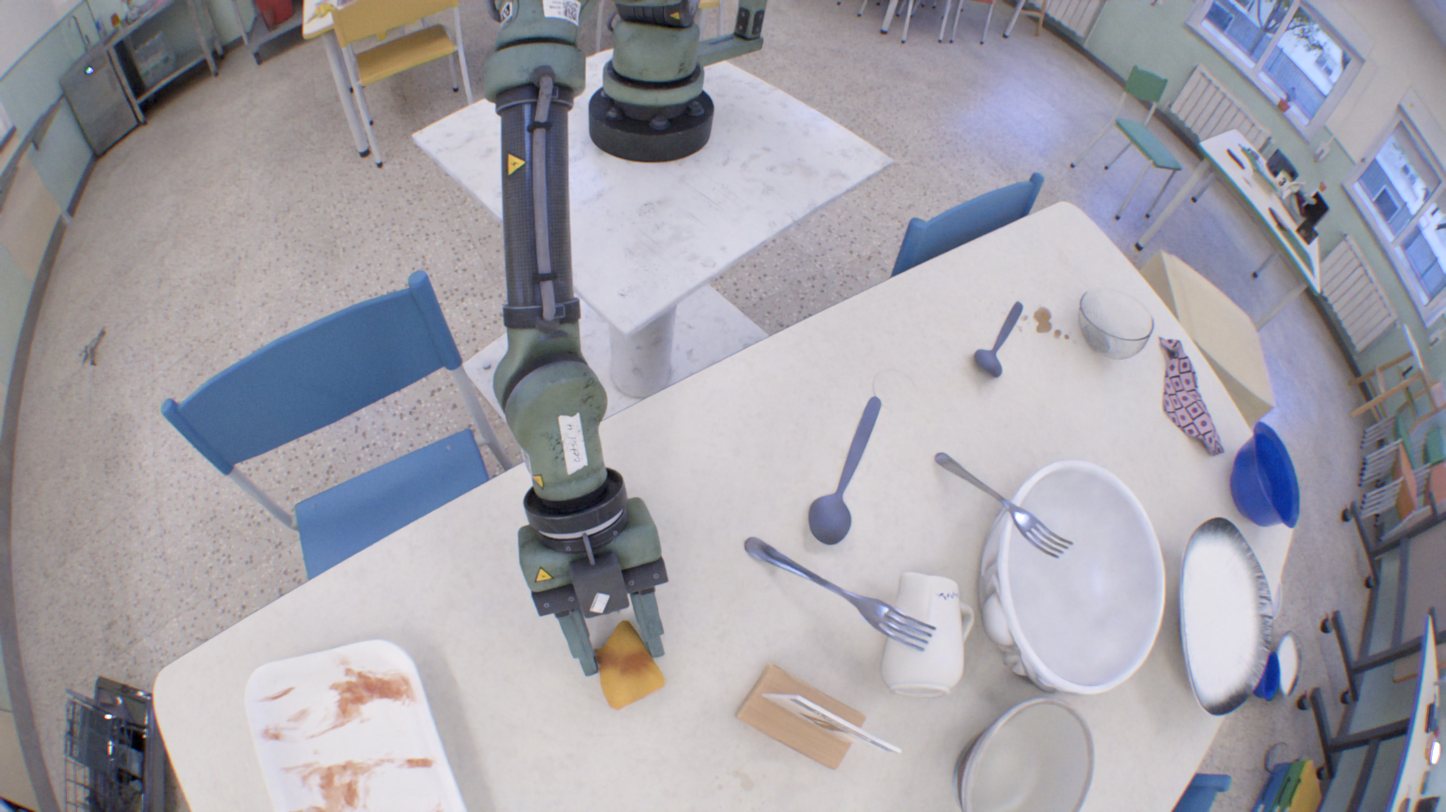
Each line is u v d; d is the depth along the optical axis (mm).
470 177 623
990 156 1995
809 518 500
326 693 366
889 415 573
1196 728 430
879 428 564
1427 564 738
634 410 540
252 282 1295
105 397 1033
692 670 438
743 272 1478
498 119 686
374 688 380
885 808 394
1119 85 3197
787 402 564
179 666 341
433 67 1890
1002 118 2215
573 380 307
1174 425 635
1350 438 1782
